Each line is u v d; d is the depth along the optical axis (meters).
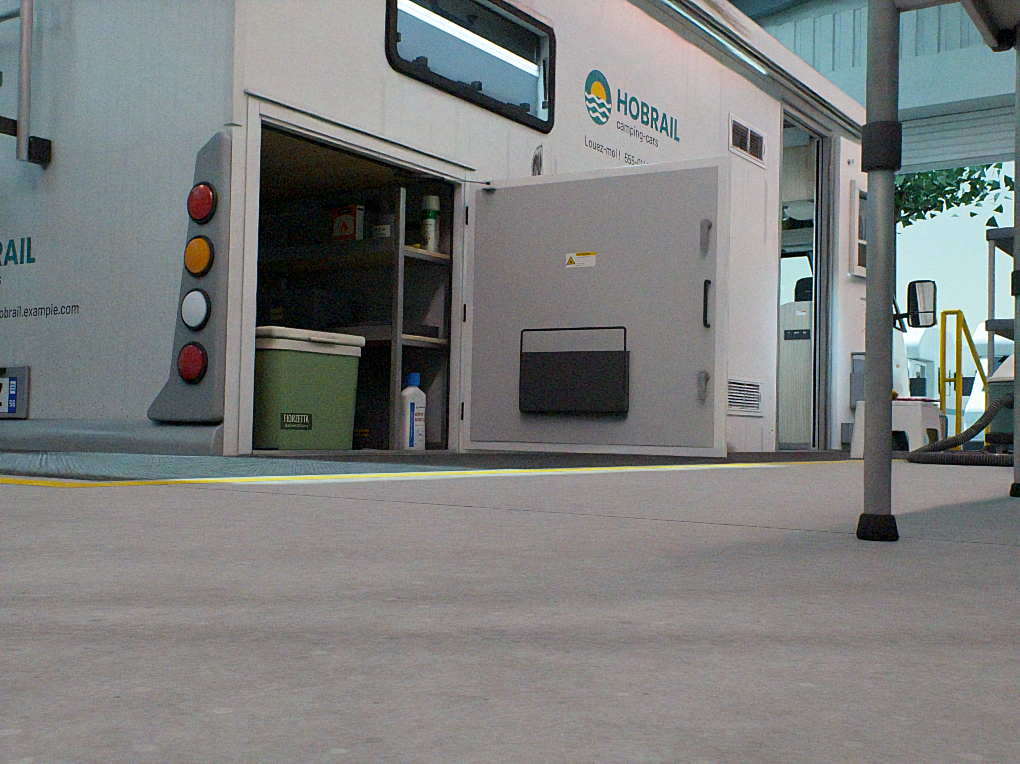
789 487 1.772
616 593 0.557
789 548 0.802
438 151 3.731
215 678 0.353
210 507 1.077
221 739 0.285
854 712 0.328
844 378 6.830
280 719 0.305
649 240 3.468
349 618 0.467
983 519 1.151
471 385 3.759
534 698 0.334
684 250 3.411
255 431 3.414
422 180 4.005
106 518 0.932
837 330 6.776
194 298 2.988
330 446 3.582
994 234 4.527
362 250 3.779
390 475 1.878
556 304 3.616
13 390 3.491
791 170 6.995
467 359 3.773
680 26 5.201
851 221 6.889
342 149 3.402
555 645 0.418
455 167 3.798
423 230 3.888
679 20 5.182
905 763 0.278
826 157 6.820
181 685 0.343
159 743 0.281
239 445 3.018
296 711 0.314
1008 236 4.497
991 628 0.481
